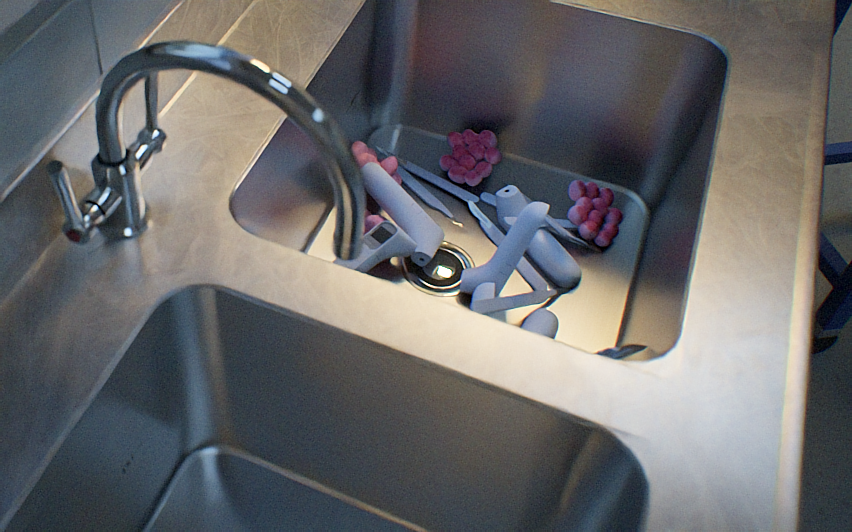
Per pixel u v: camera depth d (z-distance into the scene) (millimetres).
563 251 1123
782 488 665
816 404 1715
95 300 804
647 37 1087
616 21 1092
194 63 677
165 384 867
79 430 731
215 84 1012
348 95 1166
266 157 954
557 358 749
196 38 1006
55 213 841
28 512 690
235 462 964
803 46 1032
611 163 1215
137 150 847
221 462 964
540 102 1206
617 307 1093
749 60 1017
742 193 874
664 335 817
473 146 1239
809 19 1068
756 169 897
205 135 953
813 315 772
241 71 663
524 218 1041
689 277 807
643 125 1160
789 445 688
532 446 753
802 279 798
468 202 1212
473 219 1199
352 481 911
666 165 1157
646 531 646
